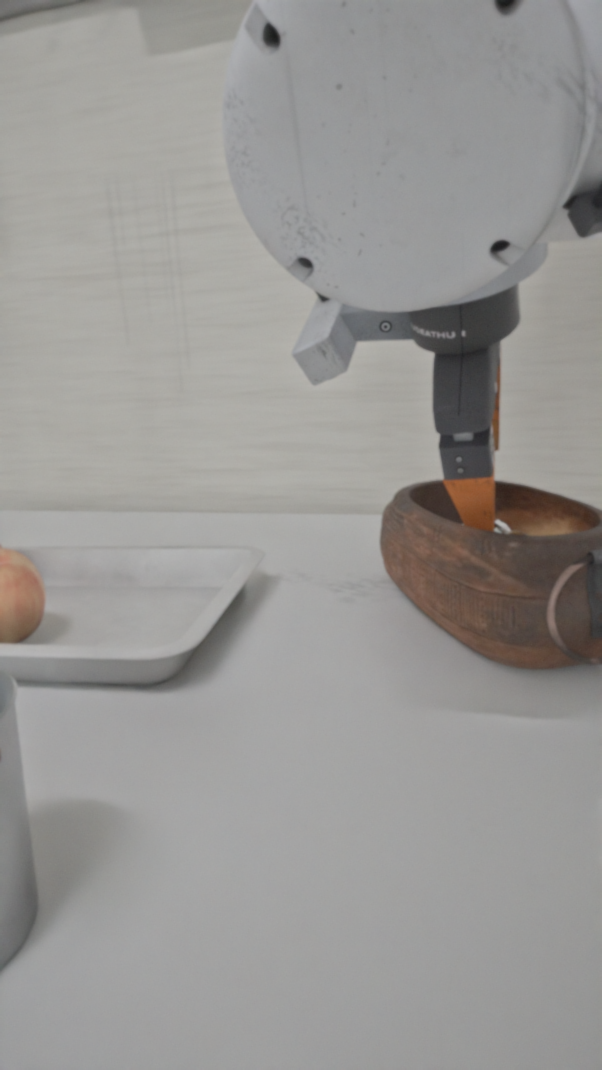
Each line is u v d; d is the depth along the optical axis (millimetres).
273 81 184
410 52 174
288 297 788
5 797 222
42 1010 214
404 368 774
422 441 790
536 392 743
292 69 181
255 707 387
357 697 391
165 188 793
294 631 487
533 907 242
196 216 792
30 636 502
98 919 247
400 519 491
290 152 195
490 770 319
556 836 275
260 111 189
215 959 228
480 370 380
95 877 267
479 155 187
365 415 800
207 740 357
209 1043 201
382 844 276
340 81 181
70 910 252
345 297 223
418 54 174
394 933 234
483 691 390
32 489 952
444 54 173
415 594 476
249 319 807
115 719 383
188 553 593
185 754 346
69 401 900
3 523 863
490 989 212
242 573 521
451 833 280
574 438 745
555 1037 197
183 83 757
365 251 210
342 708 380
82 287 853
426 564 451
